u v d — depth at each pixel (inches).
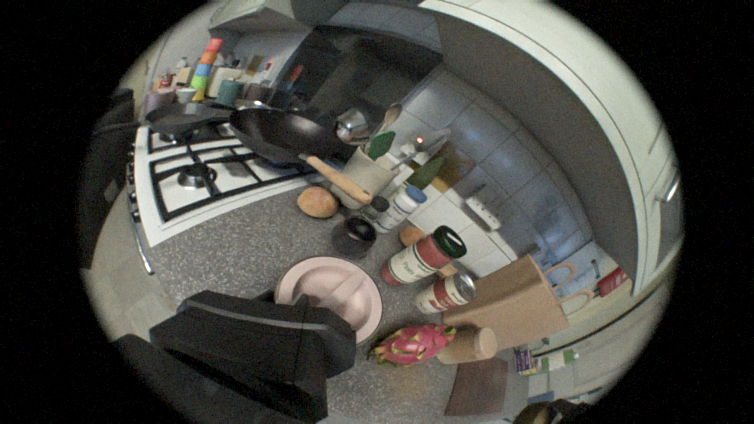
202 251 6.25
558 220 14.73
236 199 10.68
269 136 15.94
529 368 9.39
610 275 11.15
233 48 15.51
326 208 12.84
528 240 17.64
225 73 12.93
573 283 15.84
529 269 9.44
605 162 4.68
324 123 20.67
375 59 13.75
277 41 13.93
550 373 14.35
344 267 7.40
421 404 5.36
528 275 9.11
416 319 11.50
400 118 17.18
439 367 8.58
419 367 8.06
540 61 2.63
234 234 8.29
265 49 15.33
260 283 7.48
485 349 7.37
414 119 16.70
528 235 17.40
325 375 2.14
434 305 11.55
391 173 14.40
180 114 8.47
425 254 10.40
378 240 16.16
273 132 16.32
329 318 3.11
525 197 15.77
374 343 8.37
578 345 14.58
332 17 9.81
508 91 8.79
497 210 16.78
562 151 9.60
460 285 11.09
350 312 6.64
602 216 8.61
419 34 9.99
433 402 5.65
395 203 15.13
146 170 5.15
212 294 2.68
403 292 13.02
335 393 4.67
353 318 6.46
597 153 5.03
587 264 13.75
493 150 15.14
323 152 17.89
